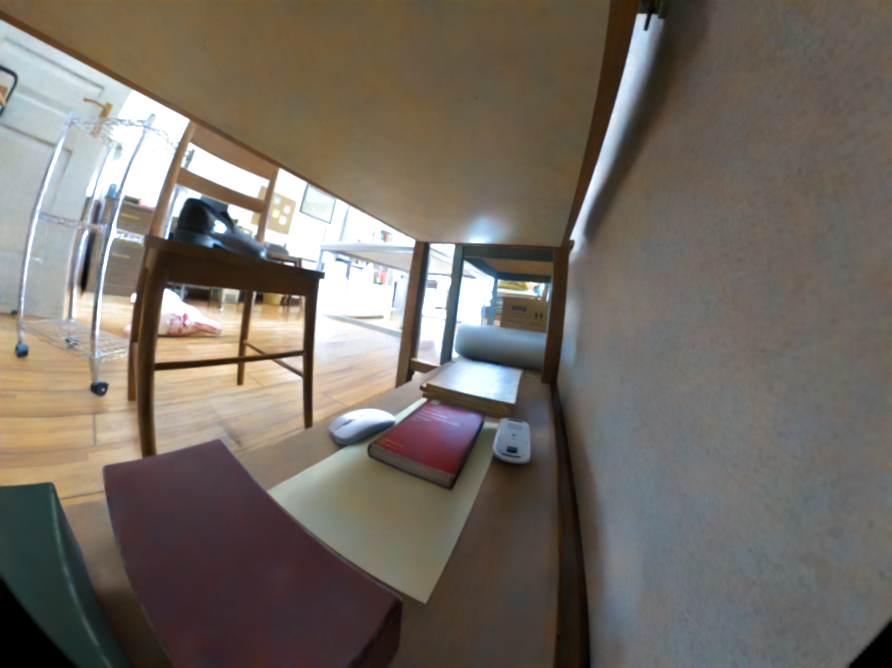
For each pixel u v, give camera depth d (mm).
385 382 995
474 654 56
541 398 529
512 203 446
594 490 260
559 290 683
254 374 742
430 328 2996
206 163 1915
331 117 244
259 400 586
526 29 130
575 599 143
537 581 109
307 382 513
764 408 65
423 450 258
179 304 834
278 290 458
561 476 441
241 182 2350
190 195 1814
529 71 167
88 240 819
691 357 137
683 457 114
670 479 119
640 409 202
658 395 174
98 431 180
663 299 195
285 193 2968
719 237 118
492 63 165
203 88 171
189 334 885
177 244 251
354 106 227
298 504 151
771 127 66
